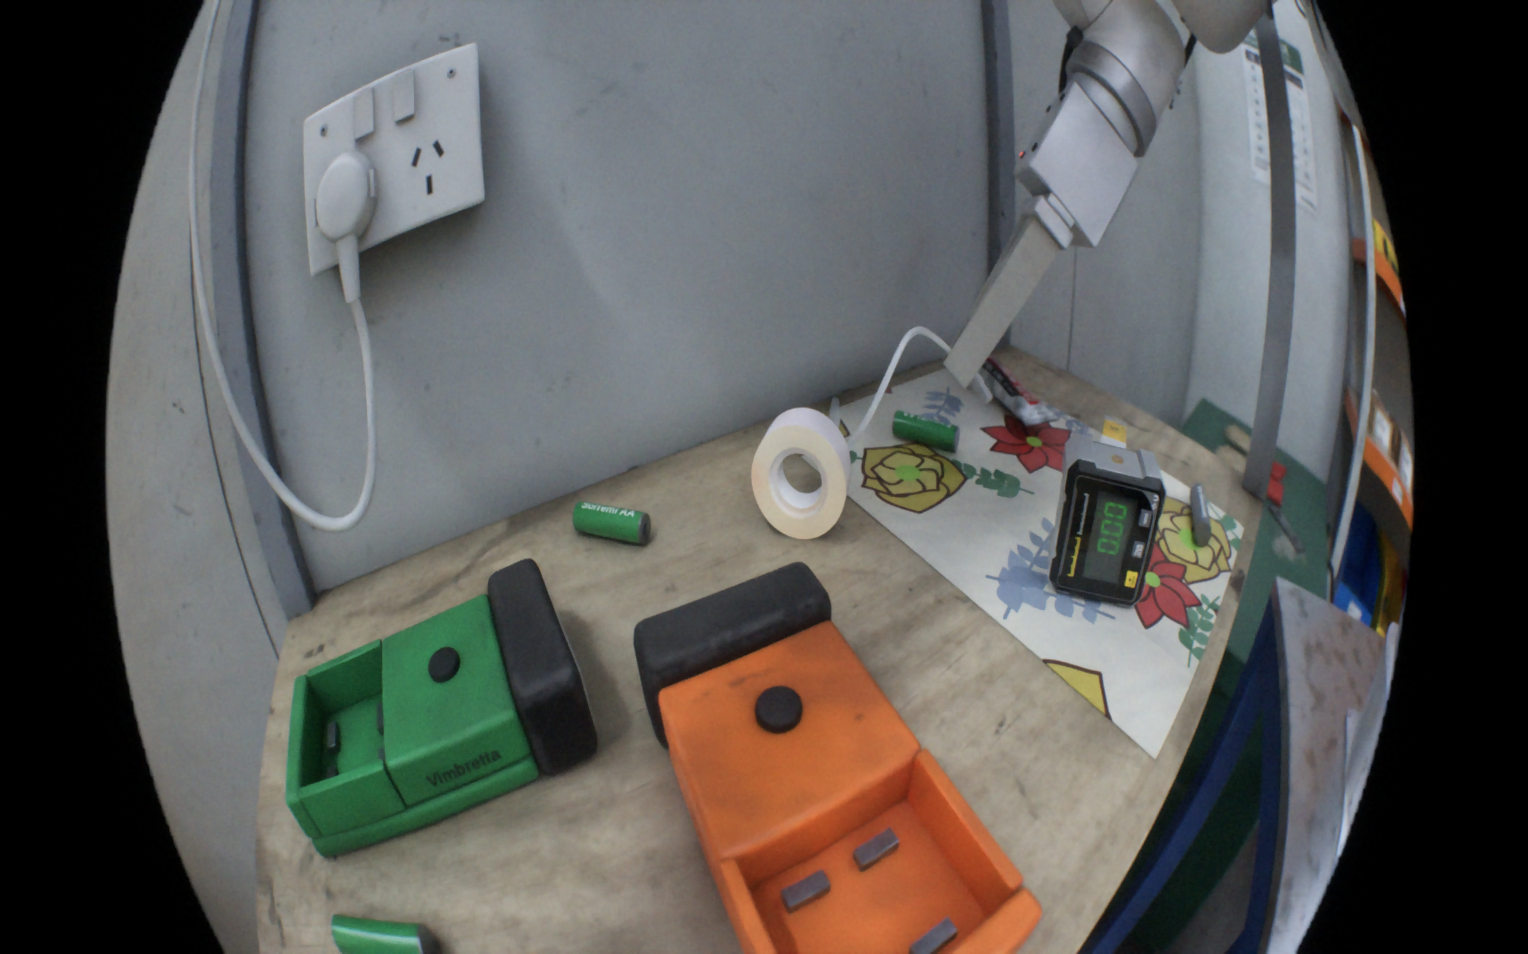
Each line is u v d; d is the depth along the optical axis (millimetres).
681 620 203
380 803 144
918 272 473
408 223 227
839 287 432
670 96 320
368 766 142
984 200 495
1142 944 636
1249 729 272
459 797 167
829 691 180
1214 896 610
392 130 205
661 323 364
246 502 235
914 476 351
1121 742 171
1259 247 888
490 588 222
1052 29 527
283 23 146
